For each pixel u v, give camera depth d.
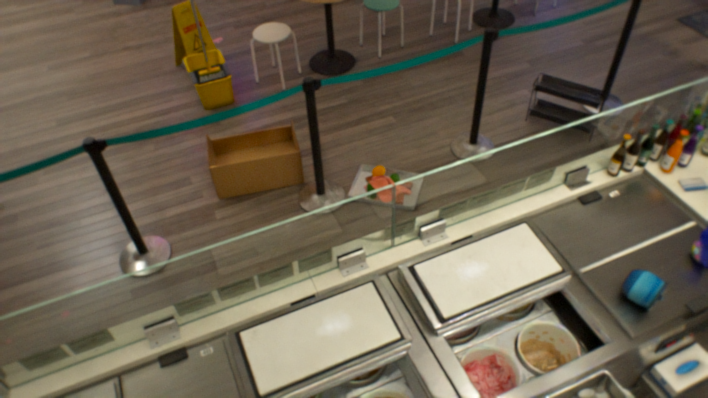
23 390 1.979
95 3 6.021
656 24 5.289
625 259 2.296
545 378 1.983
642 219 2.442
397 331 2.049
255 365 1.969
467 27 5.375
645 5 5.547
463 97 4.602
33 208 3.898
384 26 5.234
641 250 2.325
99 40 5.470
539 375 2.207
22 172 2.831
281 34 4.533
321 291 2.235
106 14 5.837
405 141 4.245
